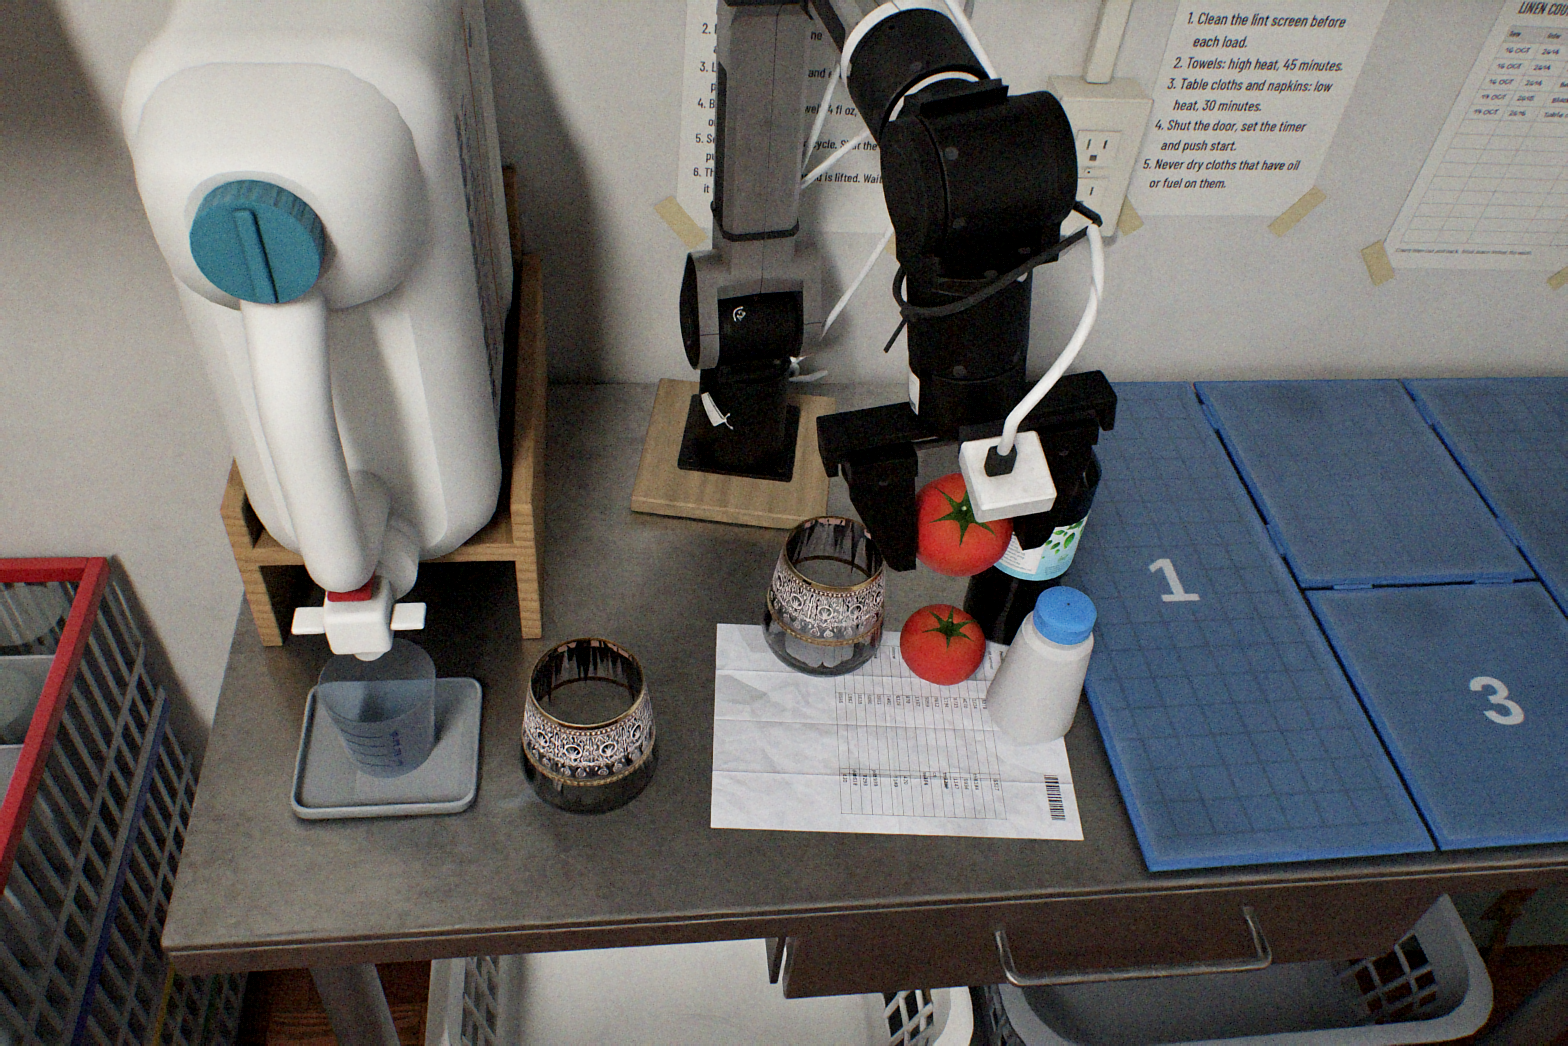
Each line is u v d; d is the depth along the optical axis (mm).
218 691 1367
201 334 659
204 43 583
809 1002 1452
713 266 886
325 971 857
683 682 880
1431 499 1069
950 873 795
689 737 849
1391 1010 1378
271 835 773
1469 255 1125
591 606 920
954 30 588
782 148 838
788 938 906
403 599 910
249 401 682
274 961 747
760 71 799
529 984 1438
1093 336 1145
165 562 1221
